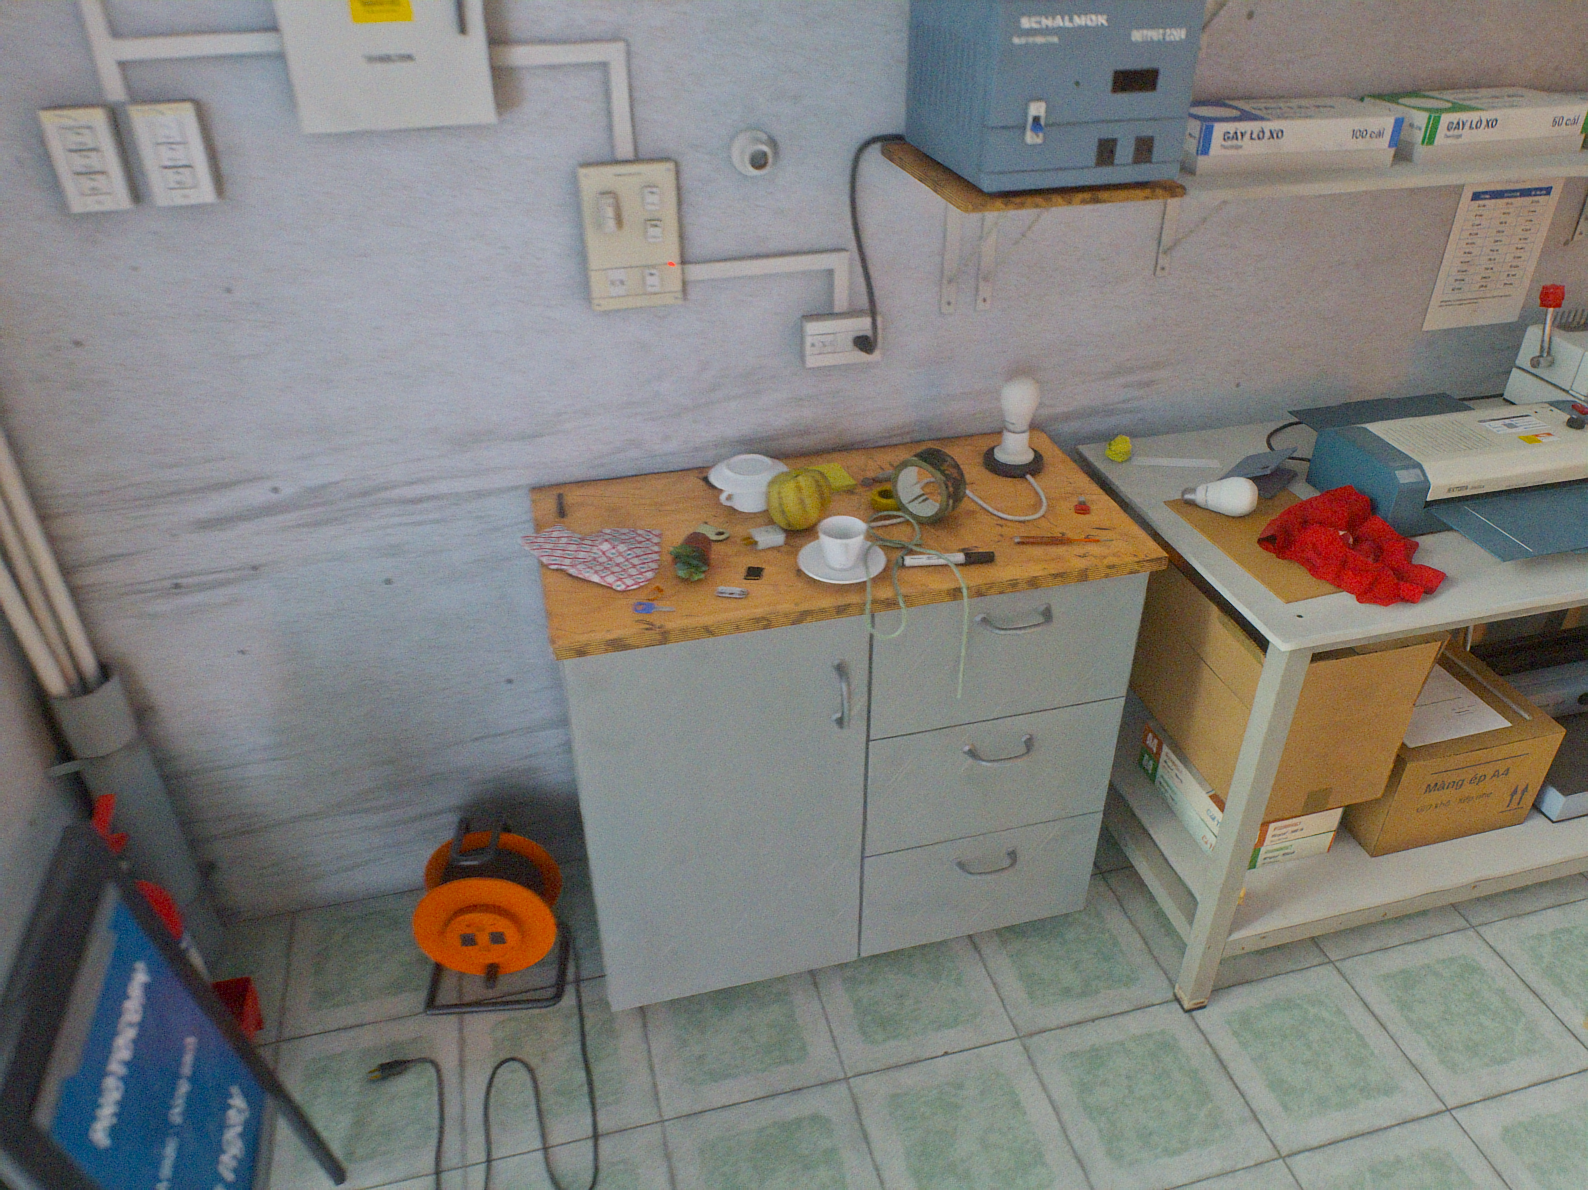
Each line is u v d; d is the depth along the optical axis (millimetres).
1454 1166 1721
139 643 1786
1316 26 1729
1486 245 2018
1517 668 2188
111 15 1351
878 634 1545
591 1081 1847
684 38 1523
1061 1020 1945
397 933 2107
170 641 1798
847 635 1584
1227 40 1707
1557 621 2457
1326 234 1927
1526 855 2007
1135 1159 1737
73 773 1823
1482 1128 1772
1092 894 2178
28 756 1678
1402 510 1666
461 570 1859
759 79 1574
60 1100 1089
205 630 1803
